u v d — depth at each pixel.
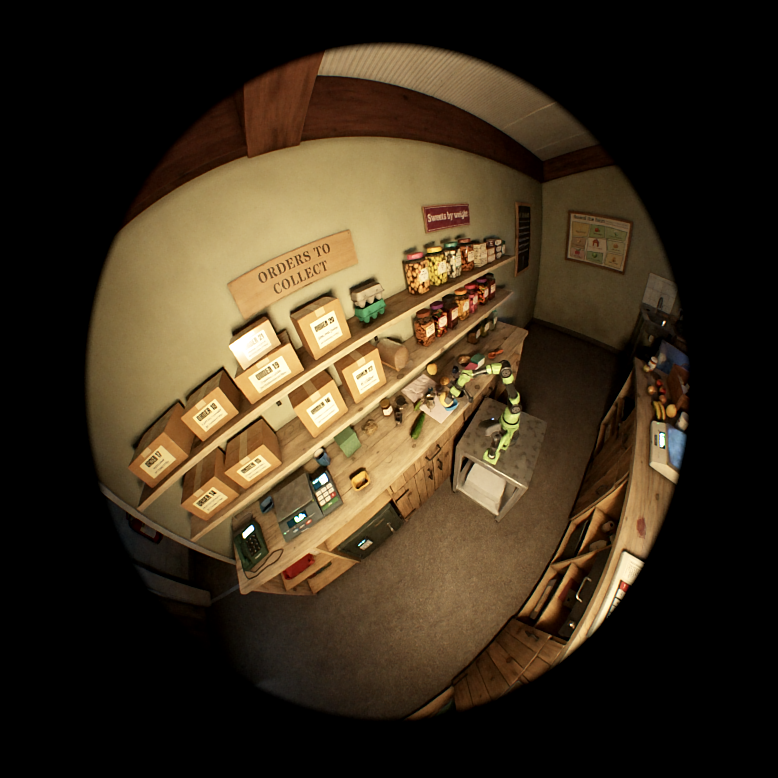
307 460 1.207
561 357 2.407
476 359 1.410
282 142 0.451
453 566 1.193
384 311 0.932
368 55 0.284
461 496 1.587
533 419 1.129
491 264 1.241
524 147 1.205
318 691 0.571
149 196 0.237
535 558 1.012
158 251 0.371
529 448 1.004
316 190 0.654
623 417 0.994
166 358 0.526
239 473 0.694
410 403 1.366
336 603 1.133
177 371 0.574
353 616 1.045
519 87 0.427
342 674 0.693
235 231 0.542
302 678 0.643
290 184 0.582
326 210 0.721
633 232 1.067
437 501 1.618
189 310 0.539
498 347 1.565
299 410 0.783
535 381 2.259
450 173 0.985
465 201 1.161
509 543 1.174
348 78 0.383
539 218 2.092
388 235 0.953
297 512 0.893
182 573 1.095
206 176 0.370
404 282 1.146
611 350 2.088
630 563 0.270
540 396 2.071
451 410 1.205
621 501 0.598
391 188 0.837
